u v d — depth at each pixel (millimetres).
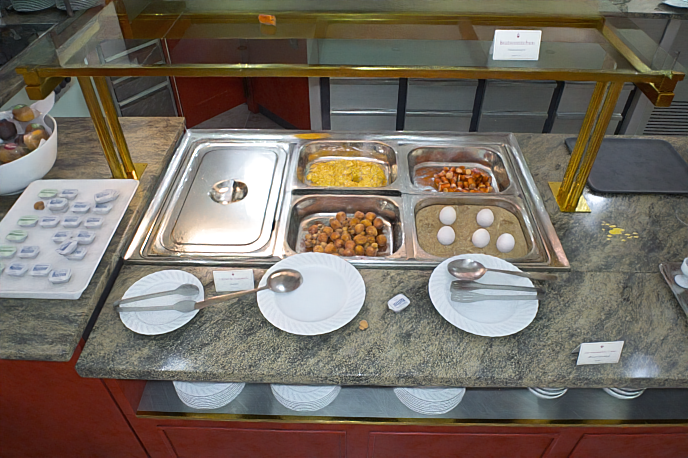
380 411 1269
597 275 1222
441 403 1213
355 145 1635
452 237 1312
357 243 1344
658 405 1273
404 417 1257
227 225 1345
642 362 1037
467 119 2993
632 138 1671
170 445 1359
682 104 2884
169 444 1354
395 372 1024
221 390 1222
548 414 1259
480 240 1302
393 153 1595
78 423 1303
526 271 1233
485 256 1242
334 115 2967
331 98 2923
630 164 1570
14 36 2261
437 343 1076
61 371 1134
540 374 1018
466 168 1647
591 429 1260
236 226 1342
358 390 1313
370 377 1023
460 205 1444
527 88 2850
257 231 1327
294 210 1415
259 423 1270
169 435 1331
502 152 1610
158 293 1136
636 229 1347
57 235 1168
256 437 1323
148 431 1319
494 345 1072
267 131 1705
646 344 1070
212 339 1084
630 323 1113
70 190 1297
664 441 1302
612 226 1356
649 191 1454
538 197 1437
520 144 1661
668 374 1015
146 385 1321
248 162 1565
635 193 1466
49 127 1449
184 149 1624
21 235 1168
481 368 1030
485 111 2958
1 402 1243
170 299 1157
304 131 1705
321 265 1229
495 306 1142
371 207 1455
